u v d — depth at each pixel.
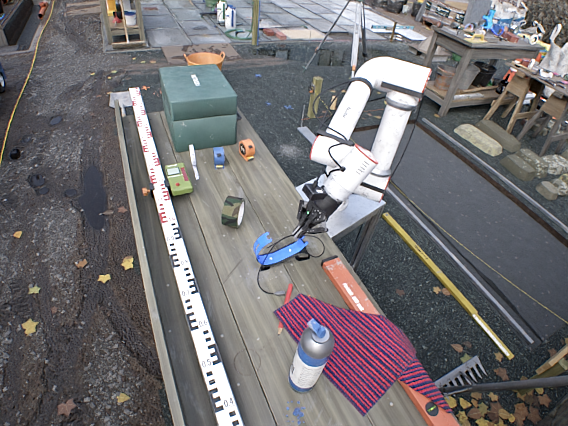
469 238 2.427
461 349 1.705
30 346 1.484
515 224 2.589
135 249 1.981
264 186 1.284
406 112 1.131
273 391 0.748
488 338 1.771
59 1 6.250
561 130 4.042
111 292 1.754
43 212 2.113
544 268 2.245
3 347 1.459
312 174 2.713
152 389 1.426
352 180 0.854
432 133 3.505
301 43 5.293
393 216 2.441
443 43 3.547
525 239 2.463
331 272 0.986
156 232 1.061
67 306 1.661
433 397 0.732
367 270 2.050
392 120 1.152
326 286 0.978
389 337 0.842
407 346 0.833
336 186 0.868
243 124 1.611
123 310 1.687
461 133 3.506
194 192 1.218
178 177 1.169
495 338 1.760
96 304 1.692
